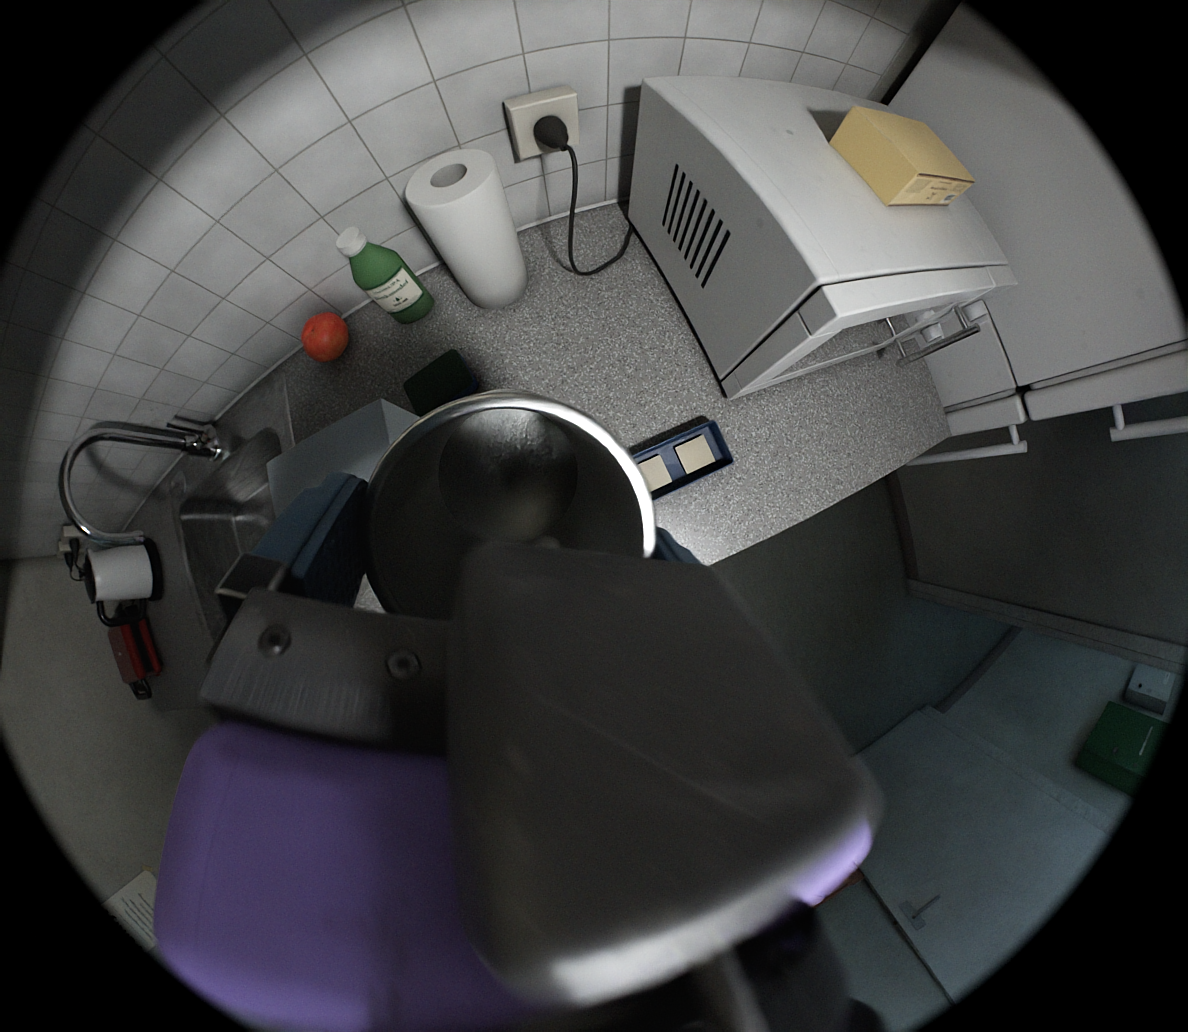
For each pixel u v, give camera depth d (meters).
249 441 0.498
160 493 0.513
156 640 0.515
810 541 1.351
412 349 0.486
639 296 0.475
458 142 0.278
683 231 0.346
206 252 0.213
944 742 0.968
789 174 0.202
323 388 0.492
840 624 1.340
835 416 0.463
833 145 0.197
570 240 0.374
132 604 0.496
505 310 0.482
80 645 0.313
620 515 0.126
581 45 0.181
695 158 0.241
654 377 0.474
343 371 0.491
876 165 0.173
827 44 0.142
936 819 0.641
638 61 0.211
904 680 1.316
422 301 0.453
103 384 0.211
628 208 0.477
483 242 0.332
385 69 0.145
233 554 0.649
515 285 0.447
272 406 0.494
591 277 0.478
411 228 0.387
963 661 1.294
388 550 0.100
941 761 0.887
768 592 1.356
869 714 1.323
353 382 0.490
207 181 0.139
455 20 0.118
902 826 0.737
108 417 0.259
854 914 0.521
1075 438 0.357
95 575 0.308
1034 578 0.572
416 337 0.486
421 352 0.486
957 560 0.970
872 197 0.198
